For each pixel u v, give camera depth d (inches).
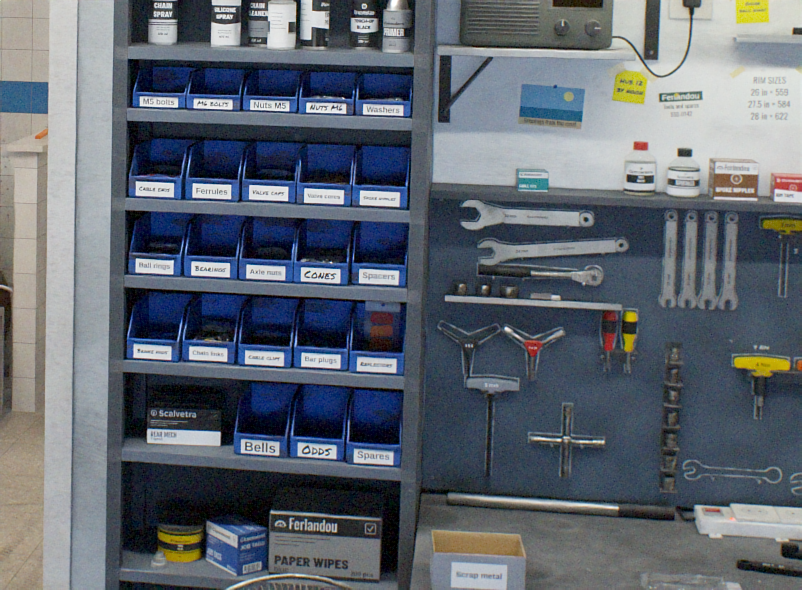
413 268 124.71
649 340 131.50
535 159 132.81
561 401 133.15
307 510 130.12
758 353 130.02
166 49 127.02
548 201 128.88
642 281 131.26
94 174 140.12
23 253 277.65
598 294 131.97
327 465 127.14
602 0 126.23
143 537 138.16
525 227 132.65
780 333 129.59
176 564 132.08
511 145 133.08
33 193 276.54
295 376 127.08
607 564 120.25
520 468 134.16
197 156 132.26
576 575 117.99
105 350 141.10
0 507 230.92
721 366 130.62
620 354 130.63
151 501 140.62
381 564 132.79
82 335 141.38
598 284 131.92
